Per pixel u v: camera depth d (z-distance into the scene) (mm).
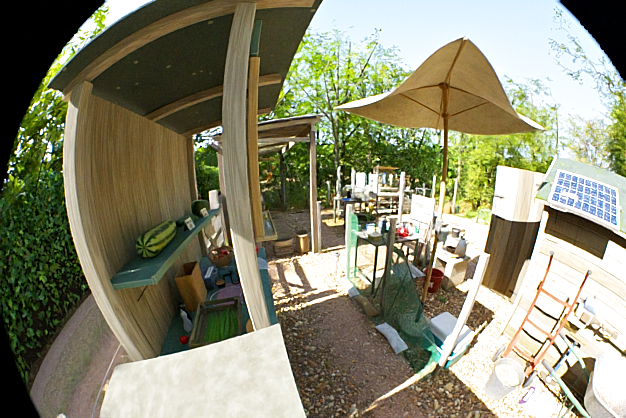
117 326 346
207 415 241
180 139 1019
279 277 2889
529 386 904
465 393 1100
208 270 1131
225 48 403
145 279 403
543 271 1137
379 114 1475
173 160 946
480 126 1244
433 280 2341
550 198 865
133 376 288
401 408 1091
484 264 895
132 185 529
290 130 3272
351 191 5413
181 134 1107
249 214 418
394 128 8514
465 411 954
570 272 861
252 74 333
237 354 382
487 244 2331
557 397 632
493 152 6290
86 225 248
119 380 261
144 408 216
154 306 642
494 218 2161
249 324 685
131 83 284
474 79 670
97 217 326
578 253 779
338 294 2497
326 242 4271
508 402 870
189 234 763
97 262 293
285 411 259
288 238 3807
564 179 813
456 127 1547
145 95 414
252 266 463
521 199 1723
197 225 941
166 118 736
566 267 902
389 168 8358
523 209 1724
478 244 4116
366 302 2190
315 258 3520
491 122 1103
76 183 189
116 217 432
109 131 307
